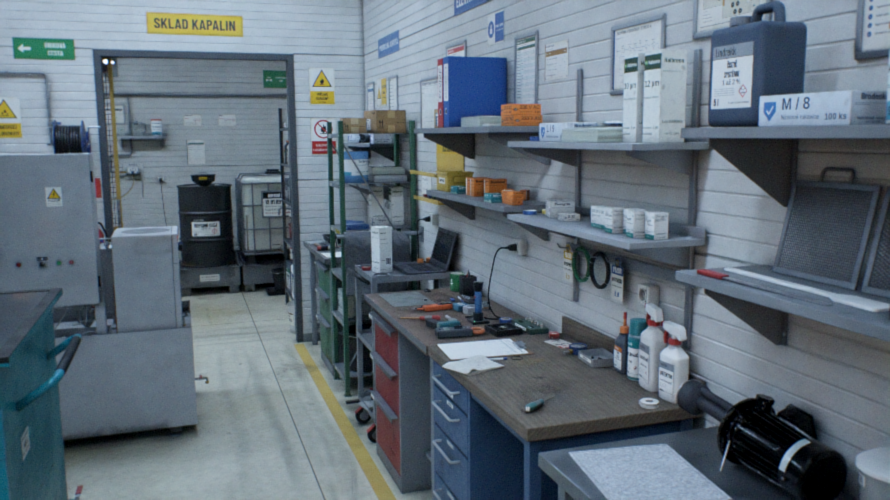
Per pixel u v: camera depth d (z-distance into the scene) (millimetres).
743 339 2188
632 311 2728
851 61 1788
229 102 9532
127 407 4371
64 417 4271
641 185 2635
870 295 1681
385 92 5793
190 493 3790
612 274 2771
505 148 3717
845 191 1824
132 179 9289
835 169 1838
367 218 6593
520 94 3511
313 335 6442
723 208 2239
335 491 3800
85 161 4134
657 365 2455
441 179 4035
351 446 4347
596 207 2584
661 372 2397
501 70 3622
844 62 1807
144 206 9380
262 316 7497
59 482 2818
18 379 2251
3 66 5586
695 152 2329
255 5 6077
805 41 1775
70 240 4162
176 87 9318
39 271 4134
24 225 4082
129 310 4326
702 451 2107
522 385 2545
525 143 2851
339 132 4926
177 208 9504
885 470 1517
